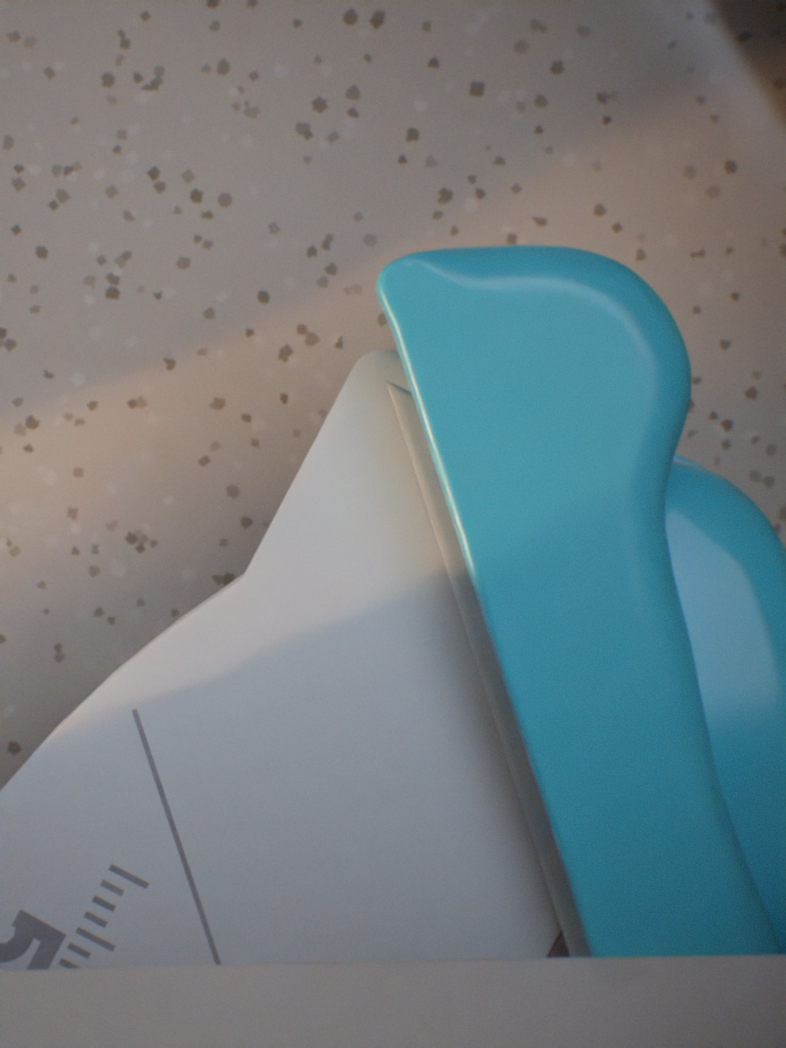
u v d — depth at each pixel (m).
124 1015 0.056
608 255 0.130
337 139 0.130
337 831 0.107
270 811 0.107
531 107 0.129
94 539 0.134
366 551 0.106
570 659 0.097
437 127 0.130
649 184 0.129
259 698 0.107
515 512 0.096
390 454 0.105
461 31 0.129
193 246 0.132
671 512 0.104
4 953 0.109
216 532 0.133
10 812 0.108
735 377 0.130
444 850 0.107
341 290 0.131
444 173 0.130
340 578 0.106
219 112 0.131
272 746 0.107
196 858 0.108
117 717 0.107
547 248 0.096
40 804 0.108
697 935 0.098
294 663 0.106
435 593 0.106
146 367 0.132
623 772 0.098
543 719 0.097
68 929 0.108
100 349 0.133
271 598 0.106
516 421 0.096
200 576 0.133
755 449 0.130
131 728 0.107
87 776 0.108
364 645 0.106
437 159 0.130
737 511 0.105
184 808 0.107
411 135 0.130
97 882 0.108
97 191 0.132
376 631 0.106
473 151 0.130
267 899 0.108
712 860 0.098
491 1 0.129
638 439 0.096
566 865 0.098
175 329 0.132
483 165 0.130
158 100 0.131
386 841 0.107
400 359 0.105
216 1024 0.054
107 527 0.134
